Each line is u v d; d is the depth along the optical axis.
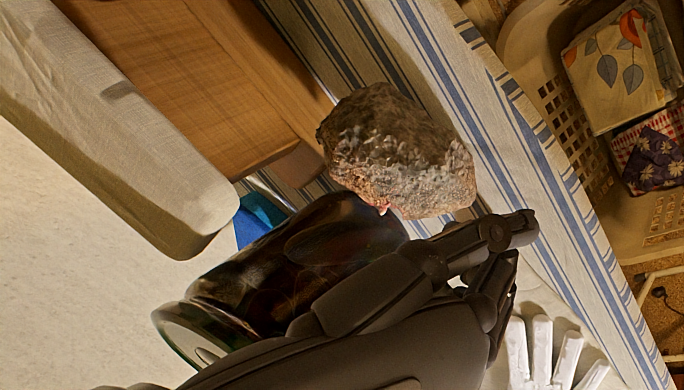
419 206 0.236
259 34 0.235
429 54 0.220
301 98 0.254
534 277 0.300
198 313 0.211
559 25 0.863
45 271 0.371
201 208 0.201
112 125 0.181
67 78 0.171
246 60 0.250
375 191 0.225
